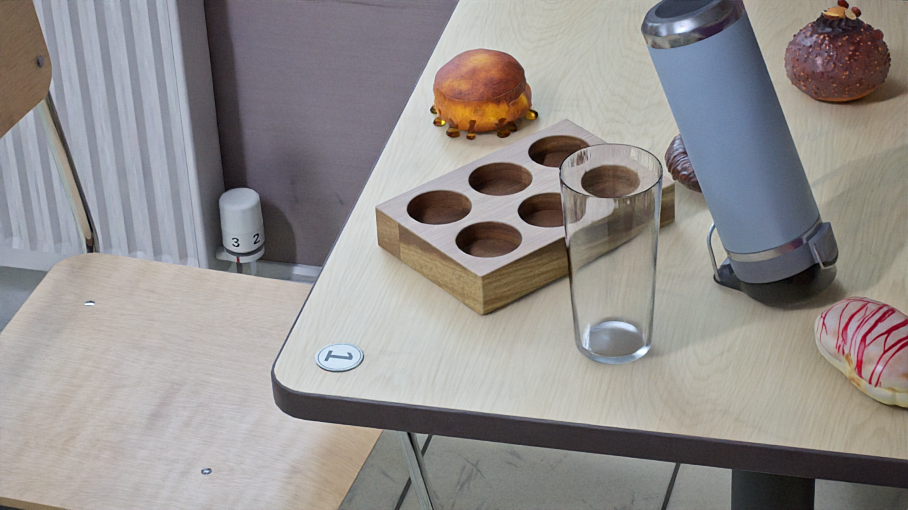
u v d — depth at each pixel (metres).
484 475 3.083
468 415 1.971
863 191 2.196
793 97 2.330
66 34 2.996
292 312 2.599
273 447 2.421
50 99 2.633
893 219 2.158
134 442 2.437
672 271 2.112
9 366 2.549
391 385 2.003
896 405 1.950
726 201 2.020
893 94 2.325
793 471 1.924
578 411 1.964
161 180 3.079
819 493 3.023
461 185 2.162
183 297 2.631
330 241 3.174
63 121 3.072
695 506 3.015
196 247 3.117
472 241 2.122
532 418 1.960
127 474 2.397
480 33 2.457
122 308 2.621
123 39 2.978
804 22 2.442
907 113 2.297
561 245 2.094
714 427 1.939
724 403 1.963
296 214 3.165
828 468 1.915
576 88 2.363
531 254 2.076
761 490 2.343
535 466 3.092
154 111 3.022
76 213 2.697
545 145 2.224
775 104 2.006
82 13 2.984
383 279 2.124
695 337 2.035
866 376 1.940
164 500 2.362
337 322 2.077
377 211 2.141
